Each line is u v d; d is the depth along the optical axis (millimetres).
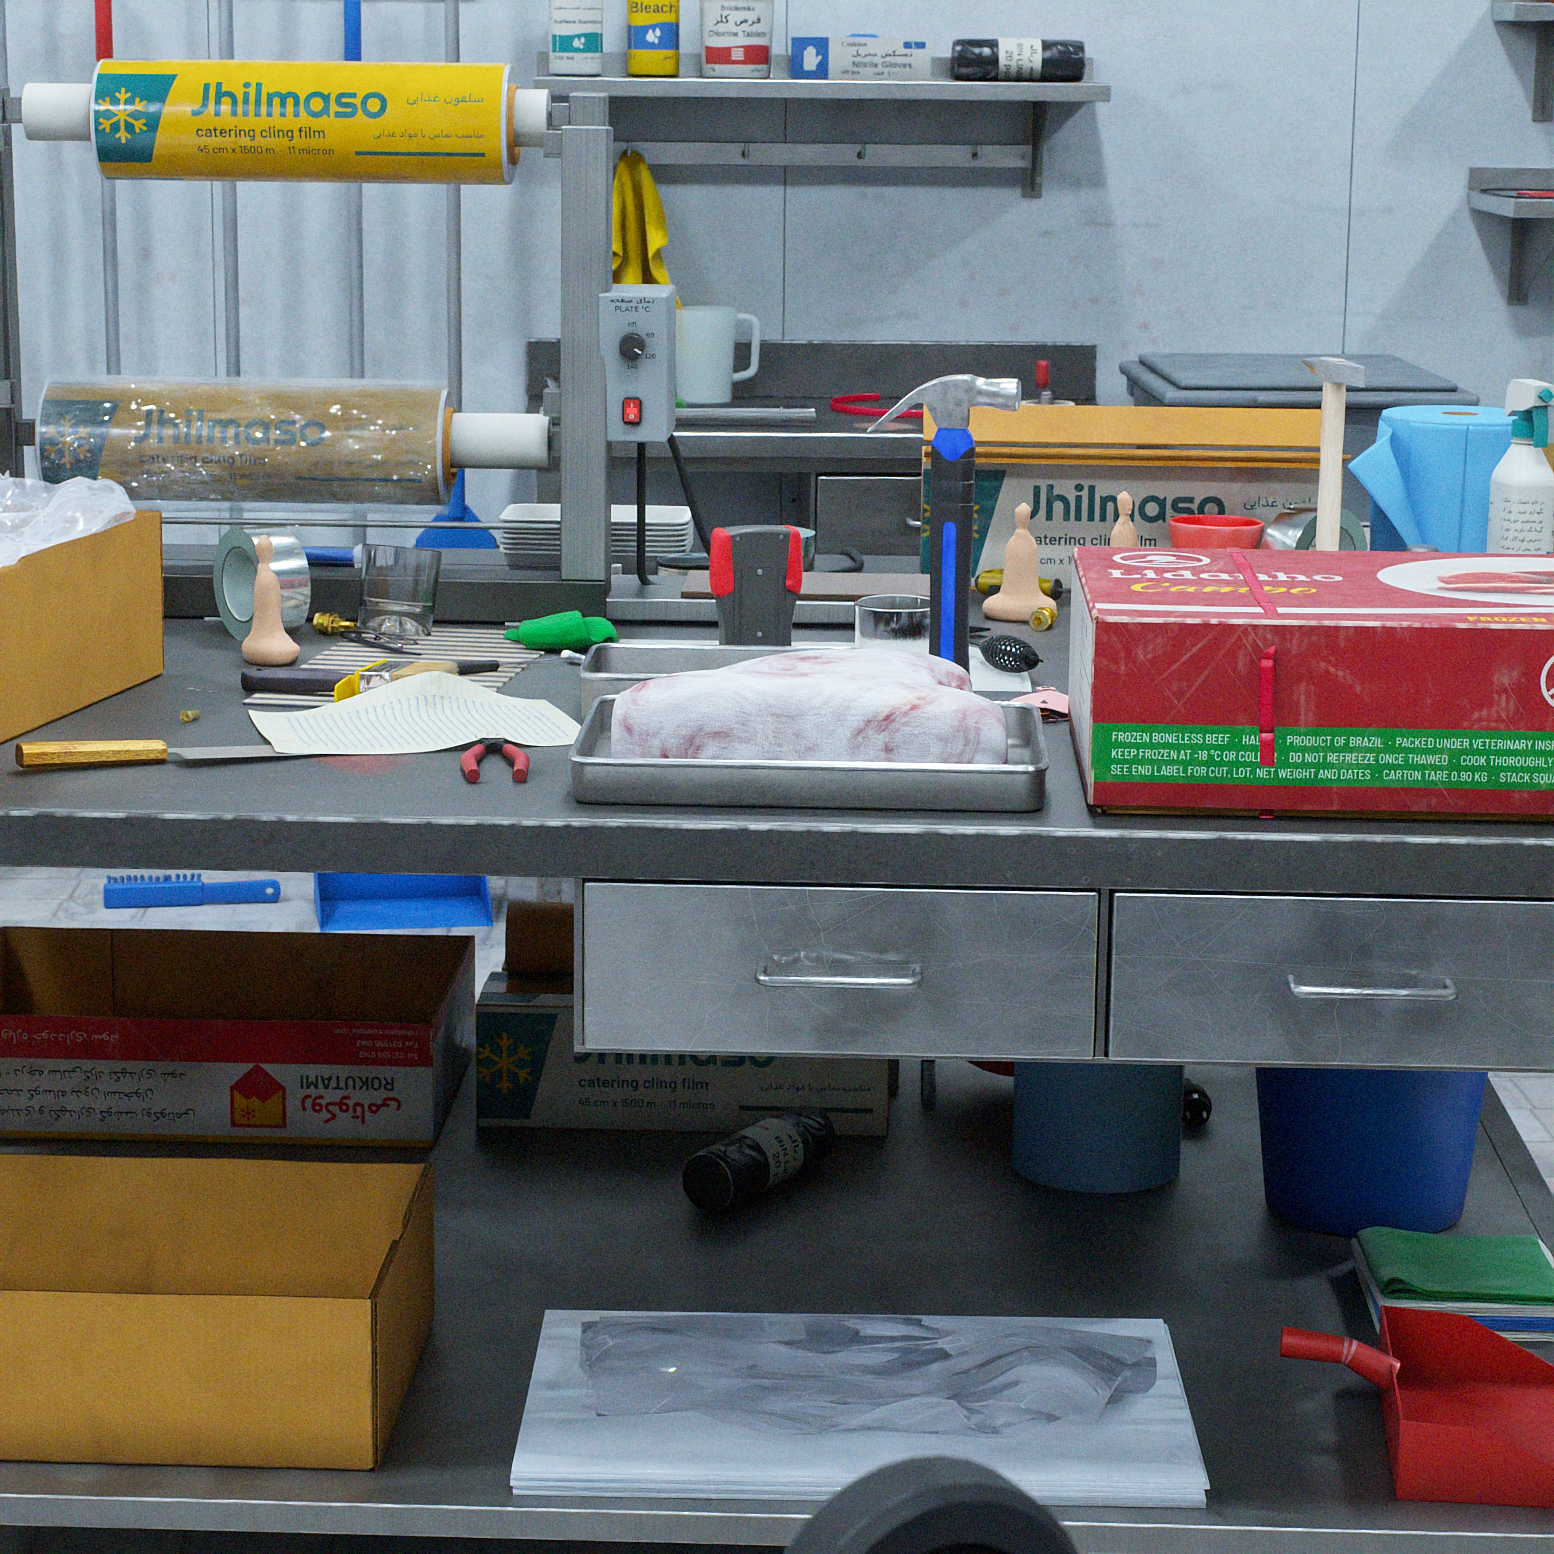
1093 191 6125
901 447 5651
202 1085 4047
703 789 2952
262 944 4422
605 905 2926
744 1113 4119
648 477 6200
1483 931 2902
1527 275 6118
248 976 4432
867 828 2898
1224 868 2893
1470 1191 3948
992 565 4093
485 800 2973
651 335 3764
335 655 3622
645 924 2928
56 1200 3507
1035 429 4226
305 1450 3152
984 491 4075
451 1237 3761
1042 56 5852
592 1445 3153
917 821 2913
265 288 6103
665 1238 3766
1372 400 5577
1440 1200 3793
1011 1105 4242
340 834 2916
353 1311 3122
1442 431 4091
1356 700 2904
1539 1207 3897
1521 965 2907
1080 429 4225
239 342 6032
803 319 6152
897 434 5648
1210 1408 3321
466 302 6122
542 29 6029
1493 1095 4303
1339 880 2891
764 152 6080
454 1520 3086
